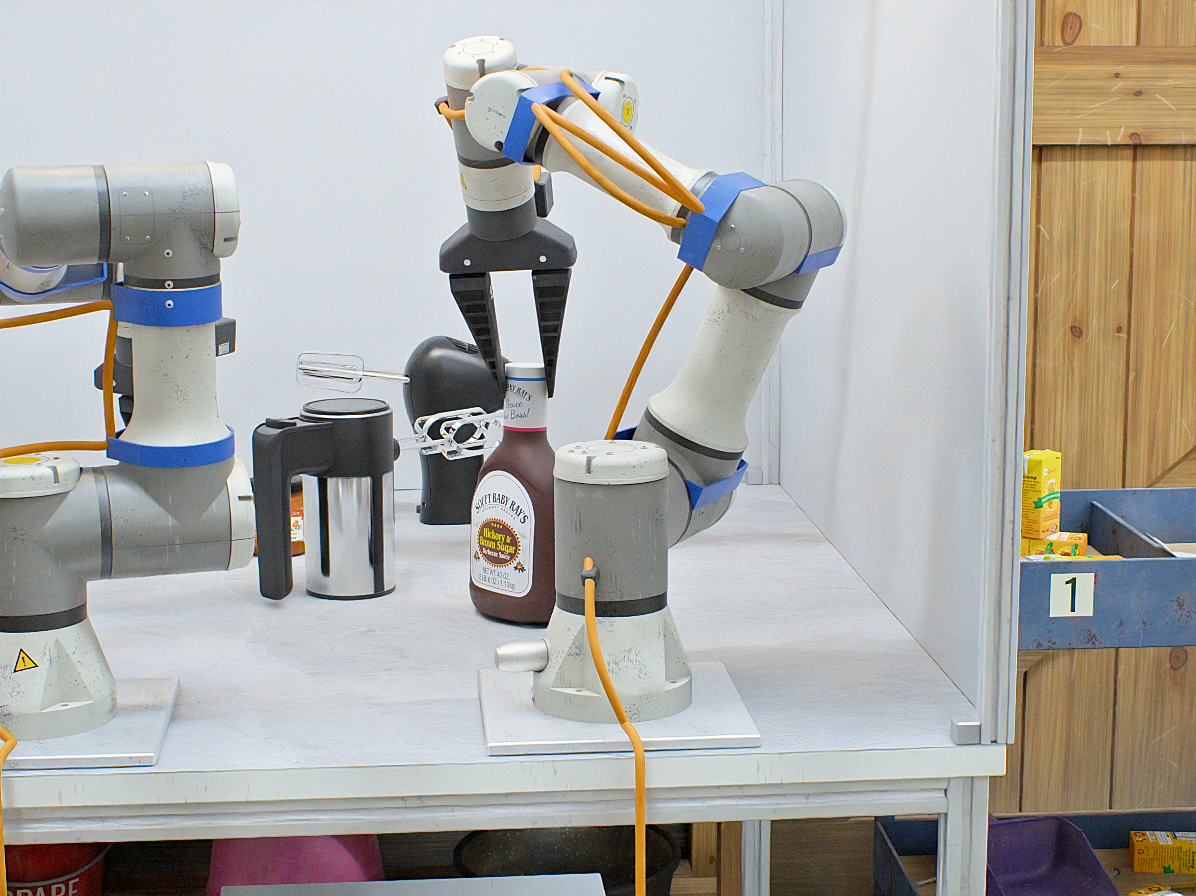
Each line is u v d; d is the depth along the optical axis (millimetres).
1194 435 3255
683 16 2640
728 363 1811
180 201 1683
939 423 1912
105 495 1719
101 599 2181
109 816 1675
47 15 2576
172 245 1687
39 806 1658
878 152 2130
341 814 1697
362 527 2162
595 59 2640
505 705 1789
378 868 3102
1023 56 1623
